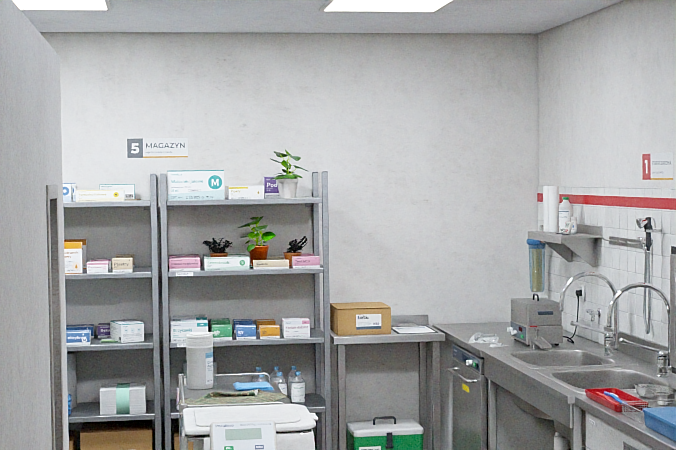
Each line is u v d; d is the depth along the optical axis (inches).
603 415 175.59
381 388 279.37
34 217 76.49
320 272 258.87
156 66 269.25
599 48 242.18
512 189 282.04
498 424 239.22
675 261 187.16
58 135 95.69
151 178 252.92
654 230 212.75
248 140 272.81
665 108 211.12
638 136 223.29
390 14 244.42
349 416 278.54
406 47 277.18
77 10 232.45
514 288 283.02
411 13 243.35
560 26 265.41
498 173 281.42
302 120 274.39
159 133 269.91
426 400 278.18
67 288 268.31
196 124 271.00
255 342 257.44
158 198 270.42
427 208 279.31
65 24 253.08
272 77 273.04
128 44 268.19
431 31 274.27
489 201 281.36
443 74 278.66
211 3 225.60
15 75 67.87
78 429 269.83
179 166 270.82
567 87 261.63
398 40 276.85
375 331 263.49
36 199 77.92
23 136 71.24
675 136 207.25
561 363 236.60
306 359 276.60
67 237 267.89
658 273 214.72
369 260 277.83
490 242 281.77
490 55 280.08
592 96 246.62
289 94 273.74
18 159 68.51
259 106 272.87
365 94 276.23
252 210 273.54
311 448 166.43
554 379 202.07
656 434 159.25
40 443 77.43
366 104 276.35
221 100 271.60
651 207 217.09
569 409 188.19
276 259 271.18
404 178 278.27
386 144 277.37
